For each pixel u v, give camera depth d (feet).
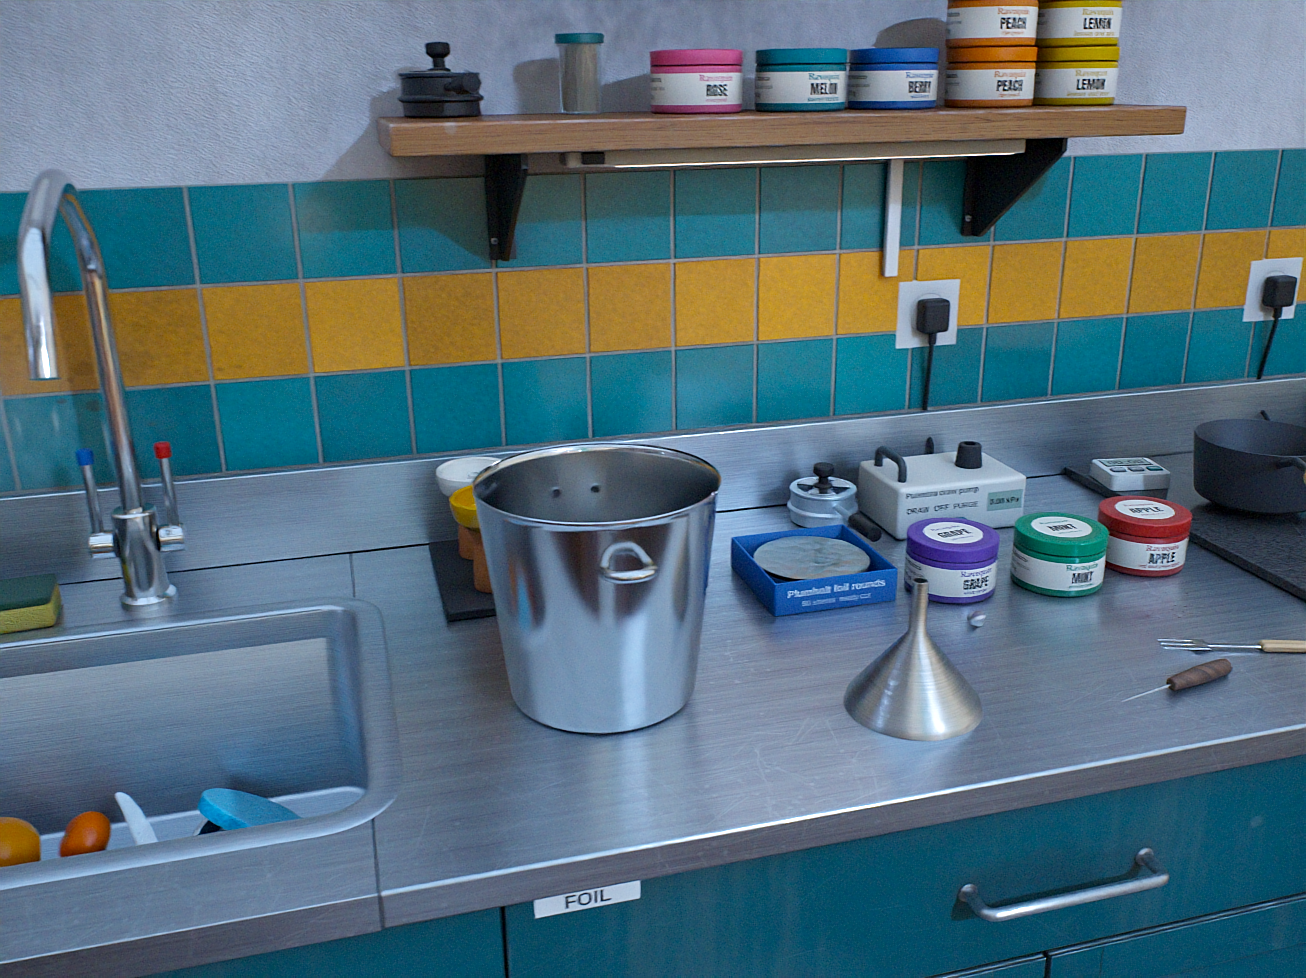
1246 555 4.052
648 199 4.213
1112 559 4.029
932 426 4.768
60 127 3.661
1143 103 4.638
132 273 3.833
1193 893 3.238
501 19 3.906
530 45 3.956
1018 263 4.695
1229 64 4.685
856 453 4.713
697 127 3.510
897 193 4.412
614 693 3.009
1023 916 3.089
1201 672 3.264
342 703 3.949
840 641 3.564
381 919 2.515
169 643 3.733
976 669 3.387
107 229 3.773
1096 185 4.679
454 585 3.904
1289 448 4.568
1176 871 3.192
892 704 3.068
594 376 4.368
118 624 3.723
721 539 4.357
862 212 4.449
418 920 2.533
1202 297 4.981
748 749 3.001
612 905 2.720
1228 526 4.311
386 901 2.496
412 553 4.265
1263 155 4.843
